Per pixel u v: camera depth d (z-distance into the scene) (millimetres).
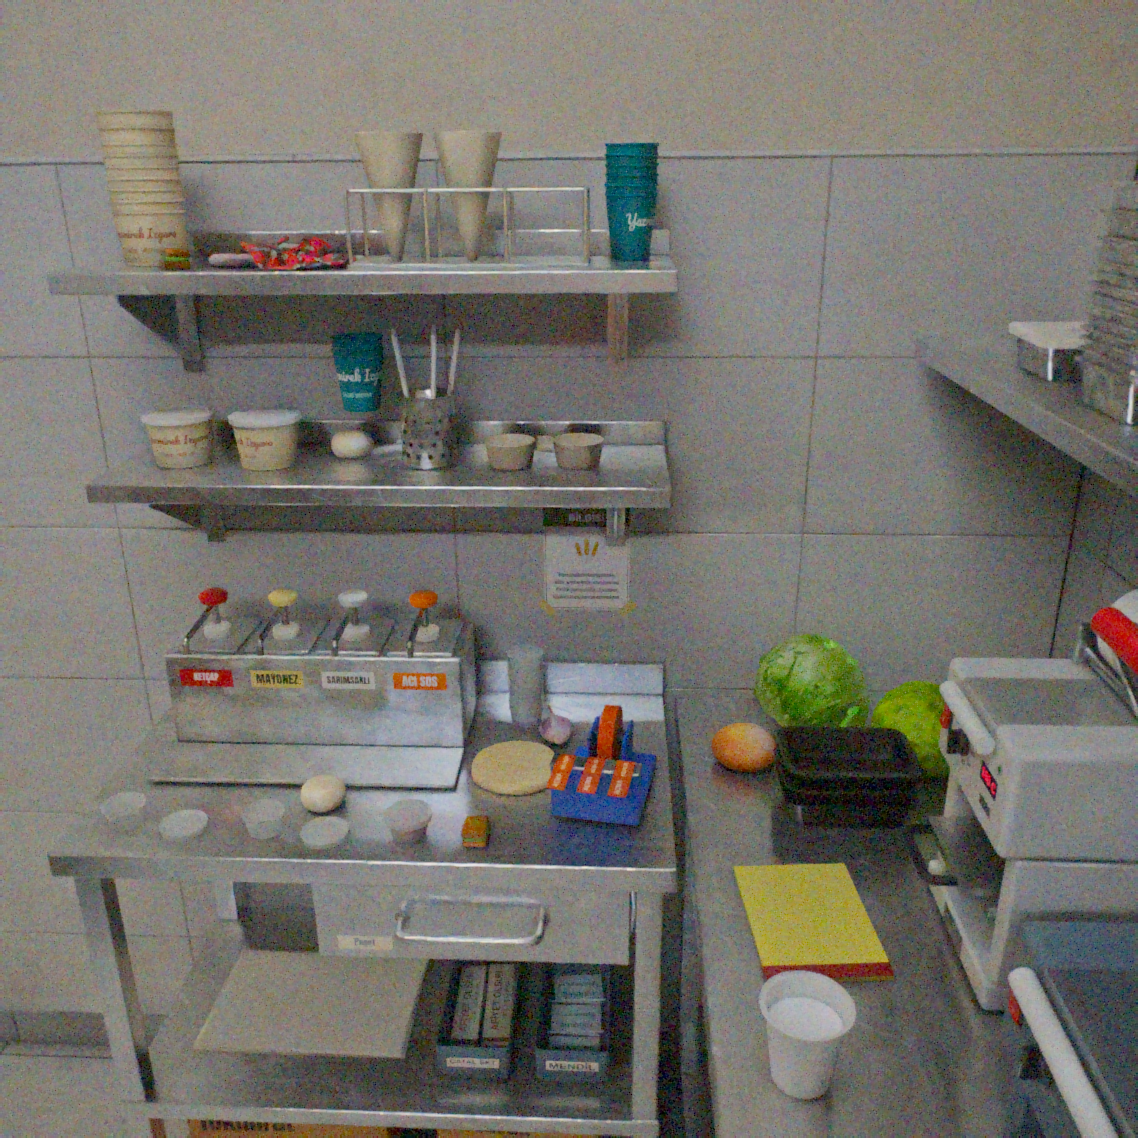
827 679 1631
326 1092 1667
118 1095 2161
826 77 1526
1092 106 1522
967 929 1236
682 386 1701
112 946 1540
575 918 1481
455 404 1731
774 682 1668
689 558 1808
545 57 1536
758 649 1864
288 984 1881
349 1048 1742
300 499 1519
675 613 1847
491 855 1442
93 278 1419
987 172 1561
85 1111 2125
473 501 1506
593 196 1602
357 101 1571
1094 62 1501
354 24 1533
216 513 1809
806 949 1252
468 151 1409
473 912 1486
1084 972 815
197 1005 1844
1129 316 1017
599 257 1584
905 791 1455
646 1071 1574
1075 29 1488
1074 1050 762
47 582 1888
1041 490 1733
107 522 1840
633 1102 1599
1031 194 1569
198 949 2179
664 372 1694
